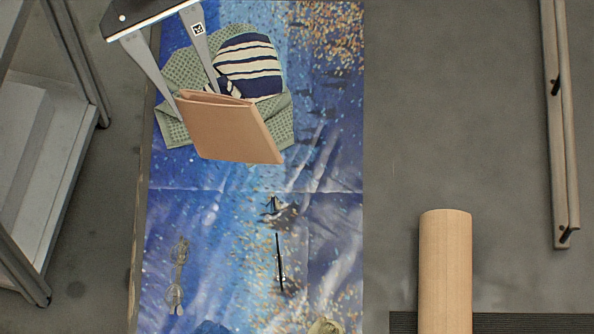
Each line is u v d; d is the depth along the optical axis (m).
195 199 1.618
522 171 1.628
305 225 1.603
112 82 2.666
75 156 2.450
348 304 1.561
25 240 2.371
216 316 1.558
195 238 1.597
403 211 1.609
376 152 1.642
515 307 1.557
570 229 1.502
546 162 1.633
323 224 1.603
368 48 1.702
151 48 1.708
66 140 2.452
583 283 1.567
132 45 1.289
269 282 1.574
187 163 1.639
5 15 1.892
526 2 1.728
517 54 1.696
